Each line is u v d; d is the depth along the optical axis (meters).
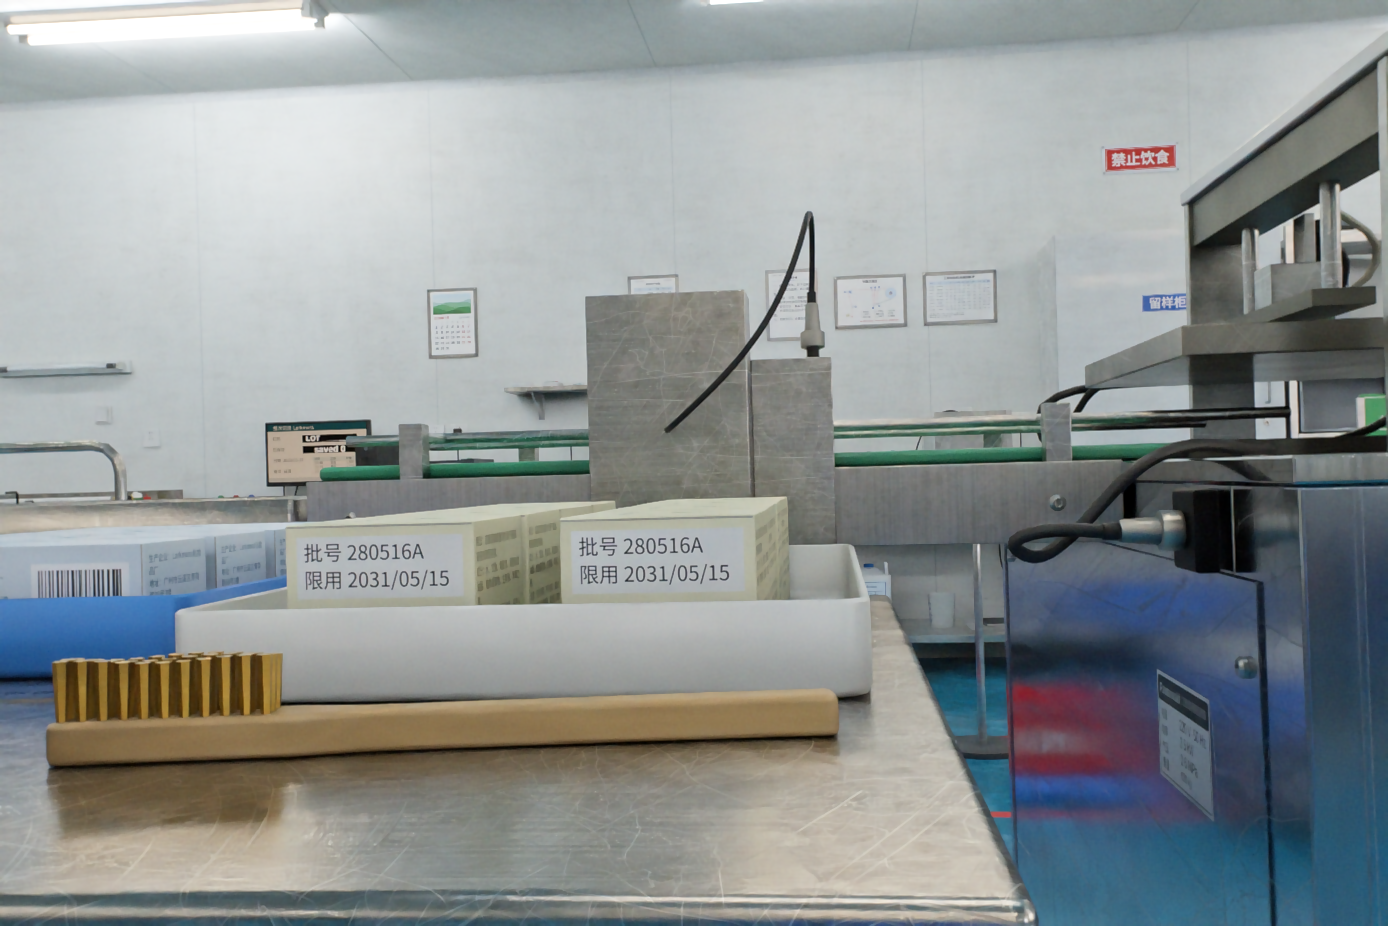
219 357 6.083
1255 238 1.016
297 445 5.860
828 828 0.242
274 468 5.871
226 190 6.082
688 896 0.207
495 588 0.424
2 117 6.202
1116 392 5.182
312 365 6.034
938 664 5.477
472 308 5.946
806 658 0.377
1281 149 0.889
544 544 0.498
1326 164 0.812
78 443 2.756
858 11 5.219
